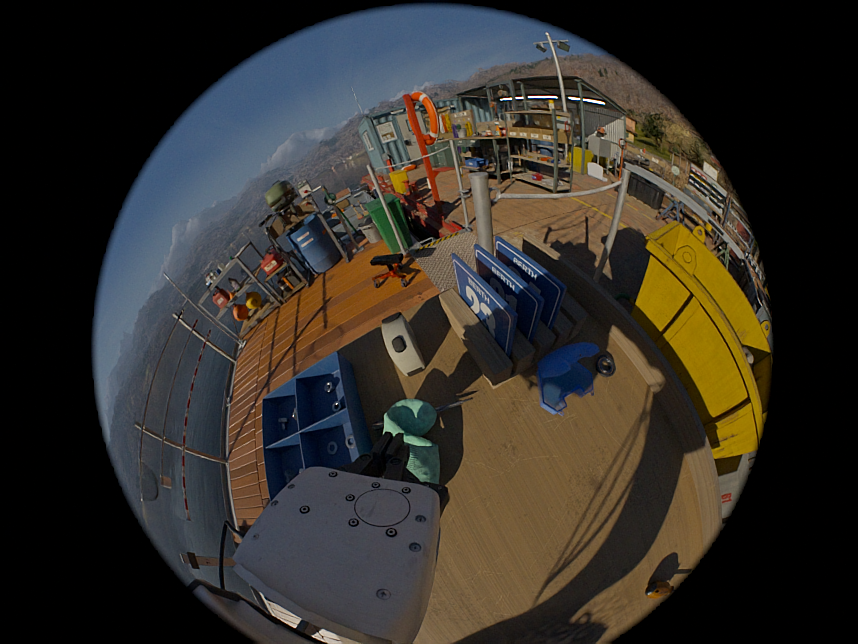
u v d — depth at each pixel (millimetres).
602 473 159
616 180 2519
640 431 162
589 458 175
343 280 1990
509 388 250
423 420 237
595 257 1348
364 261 2081
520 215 1914
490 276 241
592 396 211
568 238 1545
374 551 56
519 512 170
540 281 200
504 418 233
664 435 140
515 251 214
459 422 245
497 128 1819
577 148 2306
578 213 1774
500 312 189
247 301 2003
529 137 1585
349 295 1807
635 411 178
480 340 240
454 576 140
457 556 155
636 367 203
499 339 227
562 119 1681
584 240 1491
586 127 2475
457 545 164
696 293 299
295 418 287
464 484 204
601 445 177
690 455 92
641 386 189
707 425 279
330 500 82
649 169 1590
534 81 1440
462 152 3408
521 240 1649
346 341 1498
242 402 1510
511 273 194
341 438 264
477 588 123
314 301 1951
